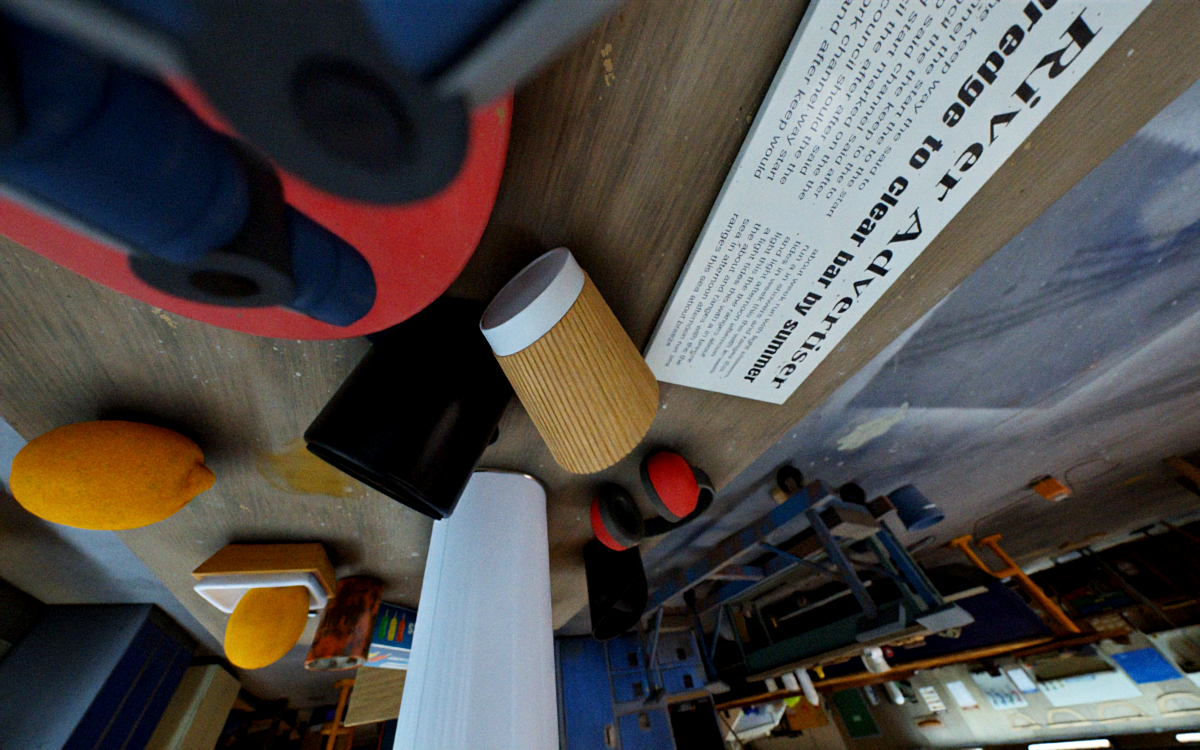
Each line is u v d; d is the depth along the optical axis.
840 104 0.182
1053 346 1.645
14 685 1.616
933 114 0.192
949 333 1.458
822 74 0.171
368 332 0.144
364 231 0.117
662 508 0.347
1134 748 5.741
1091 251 1.266
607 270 0.234
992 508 3.378
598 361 0.187
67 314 0.199
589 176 0.193
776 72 0.174
